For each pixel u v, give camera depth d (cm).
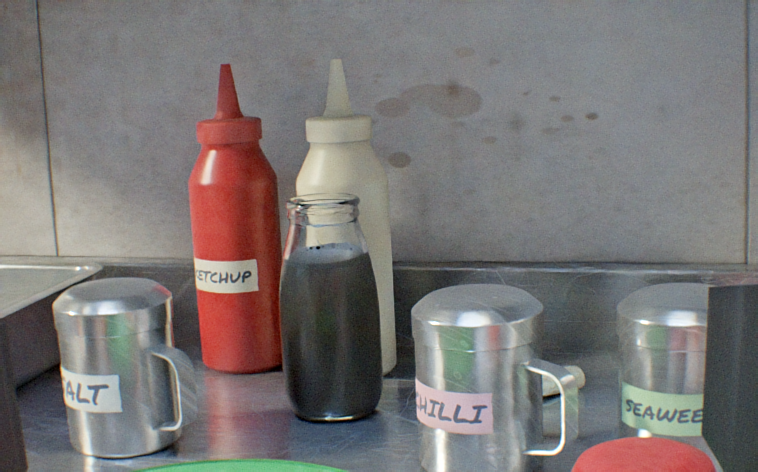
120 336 64.4
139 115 91.5
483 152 84.9
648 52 80.4
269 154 89.3
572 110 82.6
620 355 59.8
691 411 57.0
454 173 85.8
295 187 89.2
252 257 79.4
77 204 94.6
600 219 83.6
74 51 92.0
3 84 94.4
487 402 59.0
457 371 59.0
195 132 90.5
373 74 85.9
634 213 82.8
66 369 65.9
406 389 76.2
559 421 68.8
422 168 86.3
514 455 59.9
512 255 85.8
